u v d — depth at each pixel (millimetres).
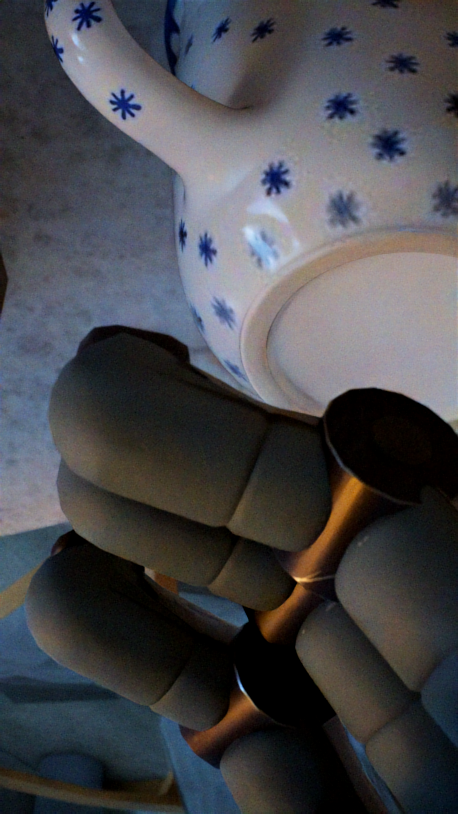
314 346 179
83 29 159
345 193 157
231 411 86
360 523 86
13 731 3198
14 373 340
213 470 86
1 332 324
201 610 119
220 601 1639
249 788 107
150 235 292
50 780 1856
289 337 177
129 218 287
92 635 106
